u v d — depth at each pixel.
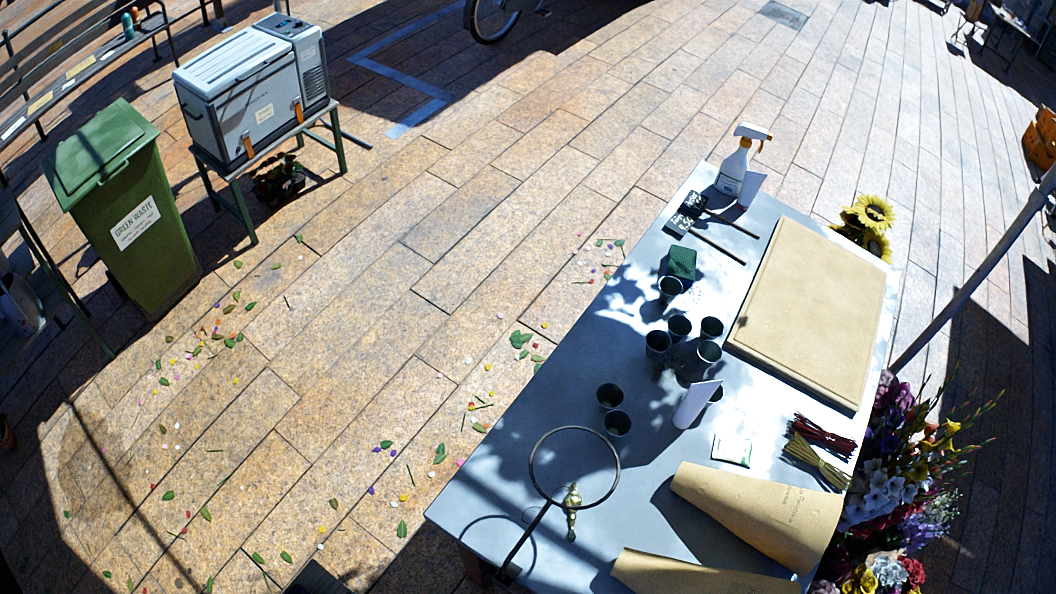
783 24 4.560
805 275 1.322
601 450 1.010
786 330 1.208
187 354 1.902
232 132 1.882
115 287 1.915
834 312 1.259
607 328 1.182
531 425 1.026
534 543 0.885
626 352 1.150
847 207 1.700
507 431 1.013
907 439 1.156
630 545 0.899
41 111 2.165
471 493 0.929
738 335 1.185
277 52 1.875
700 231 1.395
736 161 1.413
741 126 1.341
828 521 0.799
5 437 1.329
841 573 1.103
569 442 1.013
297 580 0.836
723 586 0.759
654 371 1.129
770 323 1.216
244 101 1.859
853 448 1.043
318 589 0.835
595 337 1.164
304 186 2.546
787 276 1.312
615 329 1.182
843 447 1.033
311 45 2.018
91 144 1.446
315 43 2.031
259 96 1.917
